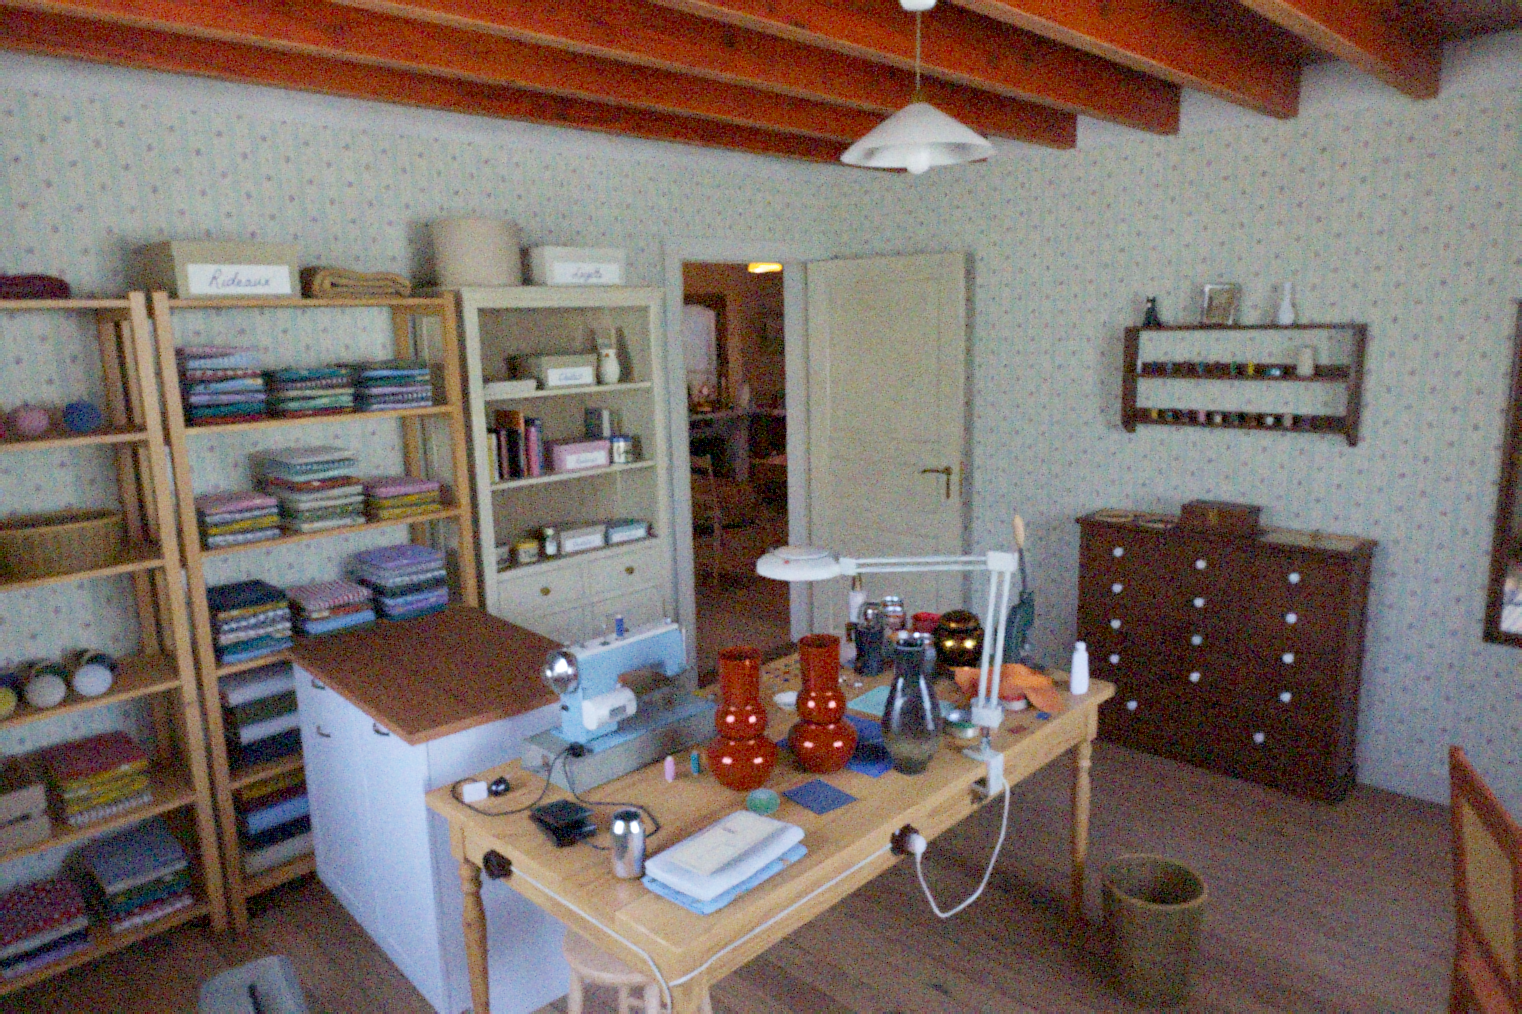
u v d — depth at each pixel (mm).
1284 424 3738
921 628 3049
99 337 2900
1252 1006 2599
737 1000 2671
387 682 2675
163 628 3088
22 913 2755
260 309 3244
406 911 2586
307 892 3234
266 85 2769
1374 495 3635
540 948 2641
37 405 2847
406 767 2441
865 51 2568
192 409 2916
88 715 3021
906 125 2045
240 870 3010
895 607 3150
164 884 2898
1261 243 3772
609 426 4079
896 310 4754
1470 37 3247
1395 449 3568
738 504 6740
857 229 5054
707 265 8441
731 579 6971
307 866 3161
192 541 2817
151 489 3022
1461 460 3437
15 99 2737
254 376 3151
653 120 3679
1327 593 3542
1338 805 3627
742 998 2679
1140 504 4246
